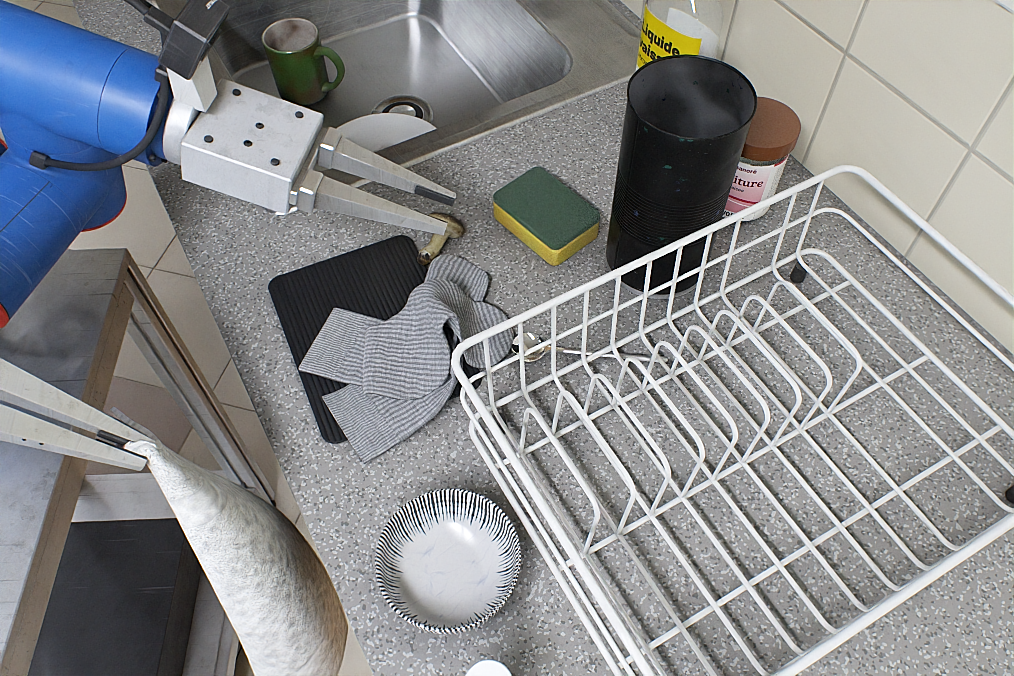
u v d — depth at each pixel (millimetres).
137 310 1045
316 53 1133
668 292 766
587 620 580
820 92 808
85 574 1295
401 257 801
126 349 1843
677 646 593
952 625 600
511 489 664
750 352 738
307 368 722
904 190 766
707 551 633
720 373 726
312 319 759
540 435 692
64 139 610
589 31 1008
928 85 695
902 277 786
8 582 767
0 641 737
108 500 1474
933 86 691
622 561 629
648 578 598
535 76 1082
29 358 911
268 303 775
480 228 827
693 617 584
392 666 587
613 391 602
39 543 793
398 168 643
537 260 802
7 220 606
